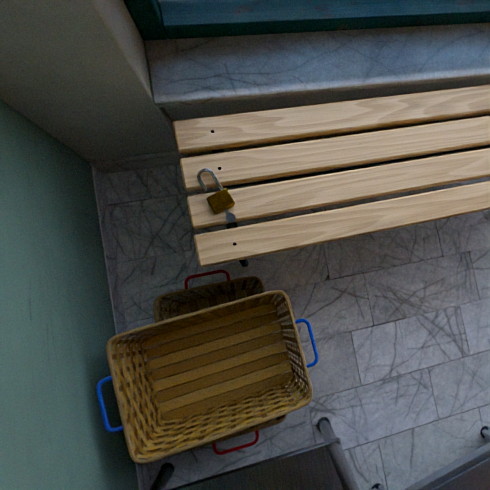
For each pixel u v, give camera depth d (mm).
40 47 678
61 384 834
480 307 1533
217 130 960
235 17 933
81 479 845
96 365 1010
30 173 861
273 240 958
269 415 1009
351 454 1359
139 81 838
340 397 1375
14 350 704
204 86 946
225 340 1153
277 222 965
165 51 936
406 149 1065
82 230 1070
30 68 727
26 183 839
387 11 1025
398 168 1053
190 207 925
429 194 1064
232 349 1155
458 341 1496
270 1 957
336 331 1399
